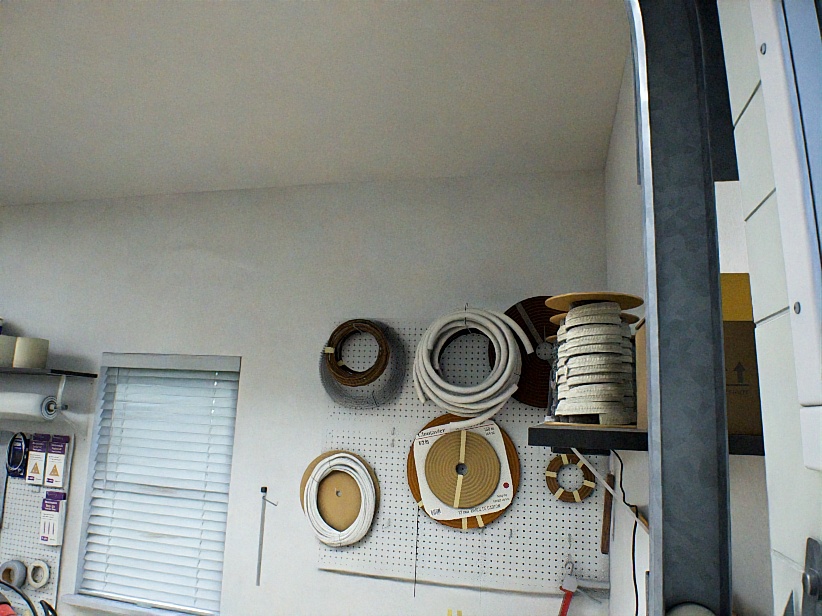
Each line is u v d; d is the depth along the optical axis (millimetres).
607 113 2038
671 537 449
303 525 2514
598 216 2462
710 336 470
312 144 2394
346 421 2529
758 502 614
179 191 2984
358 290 2660
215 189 2938
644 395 838
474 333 2469
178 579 2641
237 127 2270
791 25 318
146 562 2701
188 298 2871
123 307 2956
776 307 356
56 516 2746
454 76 1864
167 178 2815
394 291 2618
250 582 2521
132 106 2128
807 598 308
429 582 2343
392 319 2568
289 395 2644
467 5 1529
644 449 569
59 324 3037
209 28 1665
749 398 561
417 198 2677
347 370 2489
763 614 587
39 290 3115
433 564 2328
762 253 378
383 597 2375
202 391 2797
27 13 1604
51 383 2978
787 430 342
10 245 3231
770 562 573
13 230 3247
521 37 1650
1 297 3175
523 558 2252
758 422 555
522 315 2419
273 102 2072
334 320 2633
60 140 2428
